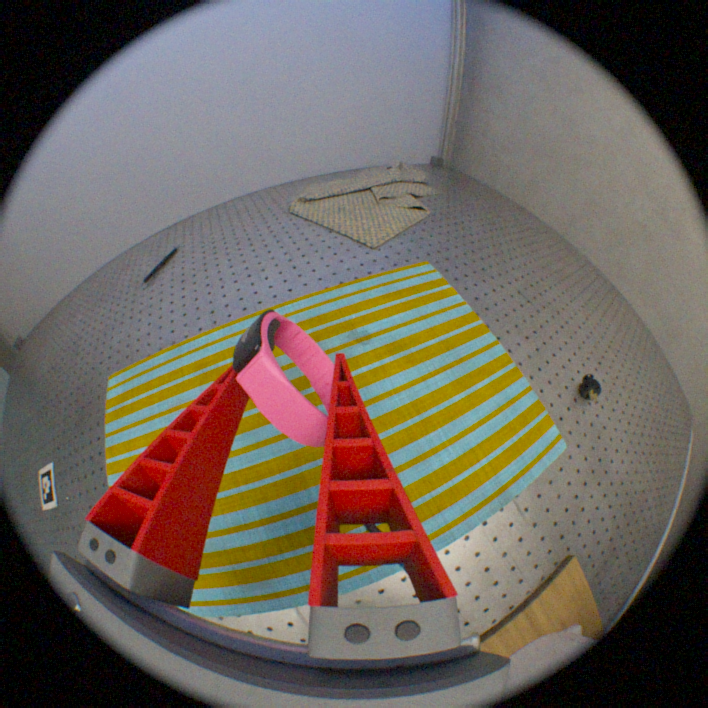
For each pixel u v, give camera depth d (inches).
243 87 13.94
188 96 11.78
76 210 12.46
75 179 9.93
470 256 17.35
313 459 9.77
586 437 9.57
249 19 6.40
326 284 15.36
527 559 6.77
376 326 13.42
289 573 7.12
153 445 2.63
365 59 15.20
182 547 1.99
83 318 14.86
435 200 22.88
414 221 19.65
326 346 12.75
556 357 12.43
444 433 10.29
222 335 13.19
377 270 16.09
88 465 8.38
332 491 2.26
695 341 8.00
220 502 8.55
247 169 22.12
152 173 16.23
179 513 2.17
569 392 11.13
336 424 3.20
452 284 15.49
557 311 14.55
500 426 10.31
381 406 11.03
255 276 15.97
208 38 6.69
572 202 19.27
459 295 14.80
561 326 13.87
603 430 9.61
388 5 7.60
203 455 2.97
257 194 24.26
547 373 11.86
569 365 12.10
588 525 6.87
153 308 14.79
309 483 9.23
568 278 16.92
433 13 8.48
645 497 6.32
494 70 14.69
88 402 10.58
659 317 13.24
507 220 21.74
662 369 11.45
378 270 16.09
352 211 20.49
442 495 8.84
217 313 14.24
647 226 10.91
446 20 9.47
